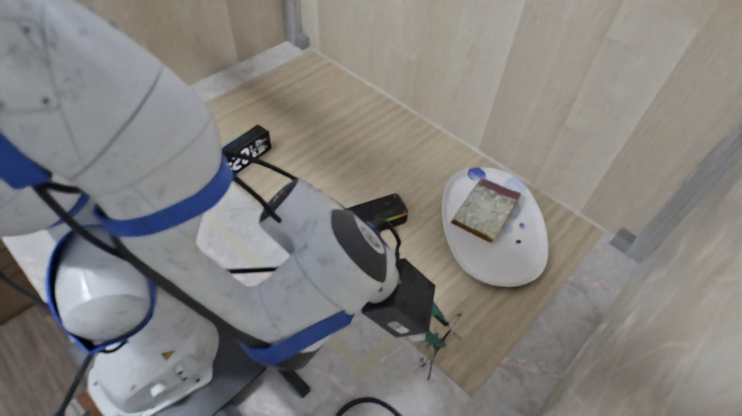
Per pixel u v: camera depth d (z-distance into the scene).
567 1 0.886
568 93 0.990
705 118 0.830
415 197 1.147
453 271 1.016
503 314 0.955
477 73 1.130
